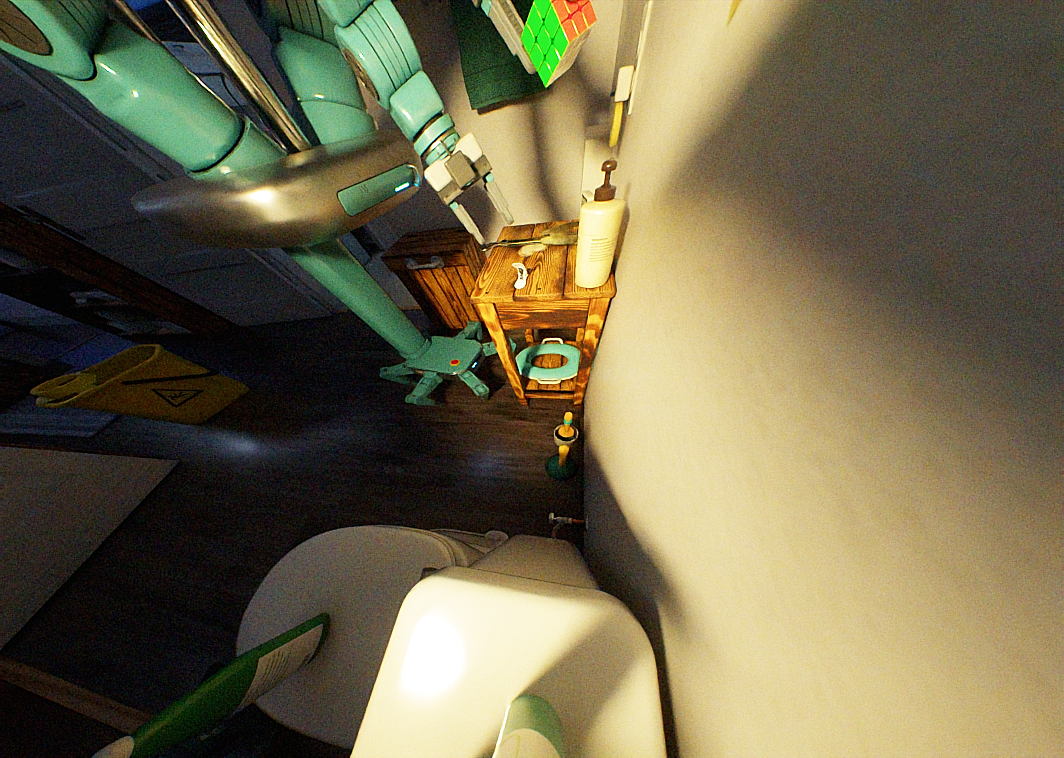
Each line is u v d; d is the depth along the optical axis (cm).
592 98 77.5
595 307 50.7
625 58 53.0
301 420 130.2
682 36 22.3
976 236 5.3
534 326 59.9
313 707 38.2
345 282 72.1
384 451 111.4
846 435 7.5
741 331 12.4
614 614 17.6
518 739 12.7
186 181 36.3
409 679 16.8
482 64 69.5
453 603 19.0
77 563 96.3
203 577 89.2
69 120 90.9
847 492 7.4
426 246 110.8
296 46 37.7
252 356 174.7
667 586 18.5
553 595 19.0
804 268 9.2
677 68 23.1
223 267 151.1
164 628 81.1
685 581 16.1
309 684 39.8
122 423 148.8
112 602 88.2
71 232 128.6
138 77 26.6
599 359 64.0
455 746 14.8
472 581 20.1
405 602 19.7
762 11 12.3
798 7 10.2
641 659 16.0
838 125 8.3
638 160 35.8
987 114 5.3
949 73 5.9
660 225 25.0
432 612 18.8
